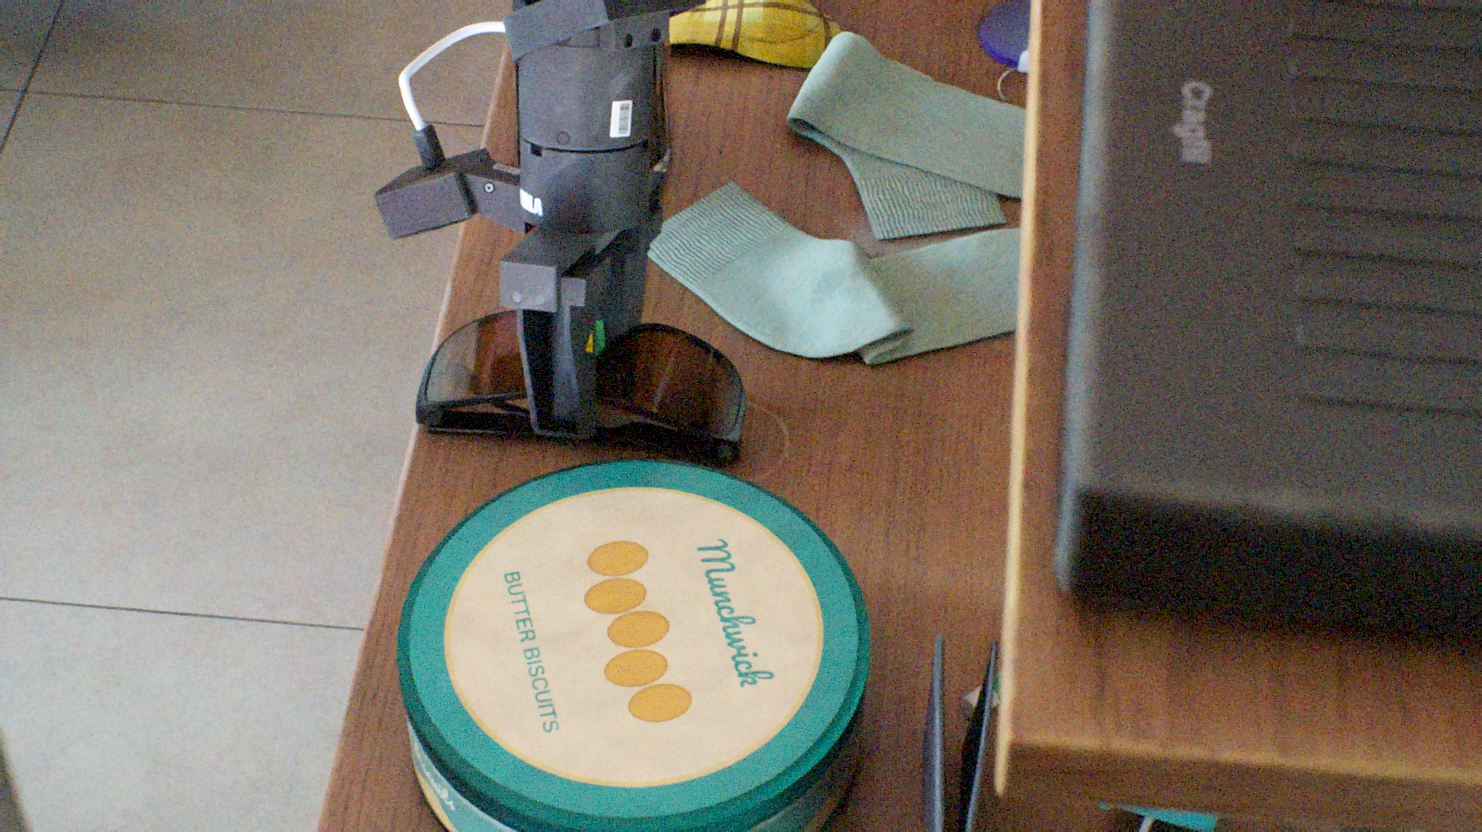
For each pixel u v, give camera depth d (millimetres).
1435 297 583
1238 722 559
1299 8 648
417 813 1166
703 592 1164
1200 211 601
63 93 2680
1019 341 636
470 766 1104
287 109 2667
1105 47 638
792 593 1164
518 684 1131
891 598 1247
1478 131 618
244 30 2744
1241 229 597
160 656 2224
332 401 2412
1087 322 580
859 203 1420
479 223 1406
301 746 2167
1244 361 571
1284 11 647
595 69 1211
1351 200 603
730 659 1140
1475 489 548
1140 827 1146
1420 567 552
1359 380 567
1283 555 554
